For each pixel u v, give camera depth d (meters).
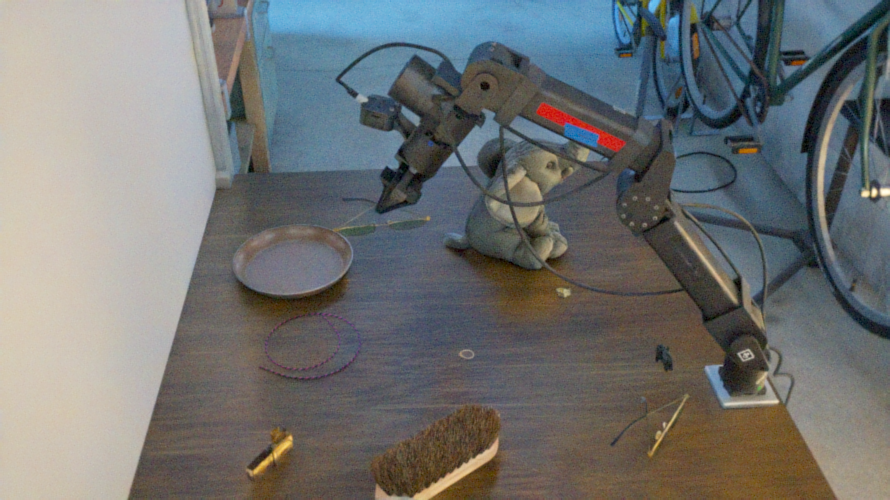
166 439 1.169
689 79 3.114
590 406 1.222
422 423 1.194
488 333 1.352
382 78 4.126
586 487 1.104
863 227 2.812
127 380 1.106
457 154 1.026
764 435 1.180
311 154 3.500
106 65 1.078
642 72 3.167
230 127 2.827
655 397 1.238
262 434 1.177
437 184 1.731
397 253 1.532
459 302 1.417
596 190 1.714
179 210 1.411
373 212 1.644
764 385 1.230
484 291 1.441
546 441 1.168
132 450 1.116
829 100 2.169
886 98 2.525
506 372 1.279
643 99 3.228
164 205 1.320
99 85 1.048
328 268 1.484
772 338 2.571
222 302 1.415
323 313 1.387
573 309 1.403
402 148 1.112
